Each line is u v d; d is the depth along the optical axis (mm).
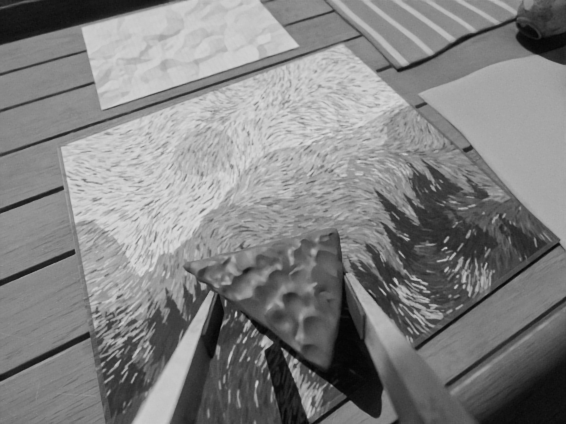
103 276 201
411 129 269
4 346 183
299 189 236
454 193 234
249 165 249
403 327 183
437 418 69
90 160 253
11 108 298
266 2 401
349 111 282
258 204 230
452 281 198
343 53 329
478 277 199
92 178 243
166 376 93
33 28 466
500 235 215
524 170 249
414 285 197
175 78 313
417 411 73
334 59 323
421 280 198
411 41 342
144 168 248
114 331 183
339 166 248
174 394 86
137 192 236
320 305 129
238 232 217
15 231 224
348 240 214
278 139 264
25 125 281
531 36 343
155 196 234
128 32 358
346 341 180
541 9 302
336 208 227
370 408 166
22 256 214
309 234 149
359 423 163
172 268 204
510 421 163
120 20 372
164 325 185
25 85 311
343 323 185
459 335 185
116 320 187
